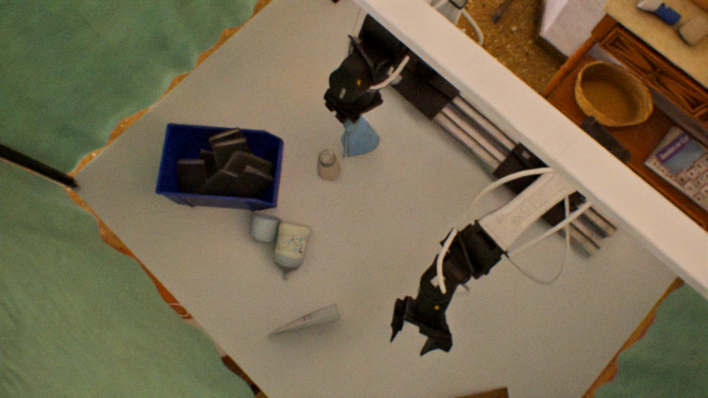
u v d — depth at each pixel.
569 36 2.118
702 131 1.980
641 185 0.389
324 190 1.223
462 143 1.222
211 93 1.283
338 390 1.116
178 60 1.234
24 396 0.485
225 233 1.198
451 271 0.776
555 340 1.141
